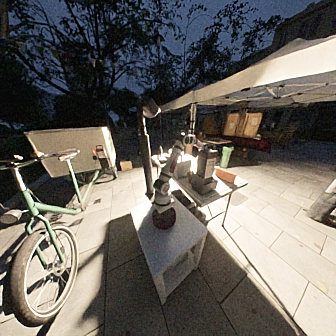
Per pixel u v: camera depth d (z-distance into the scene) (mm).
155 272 428
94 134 1446
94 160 1576
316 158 3474
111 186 2109
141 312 659
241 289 747
